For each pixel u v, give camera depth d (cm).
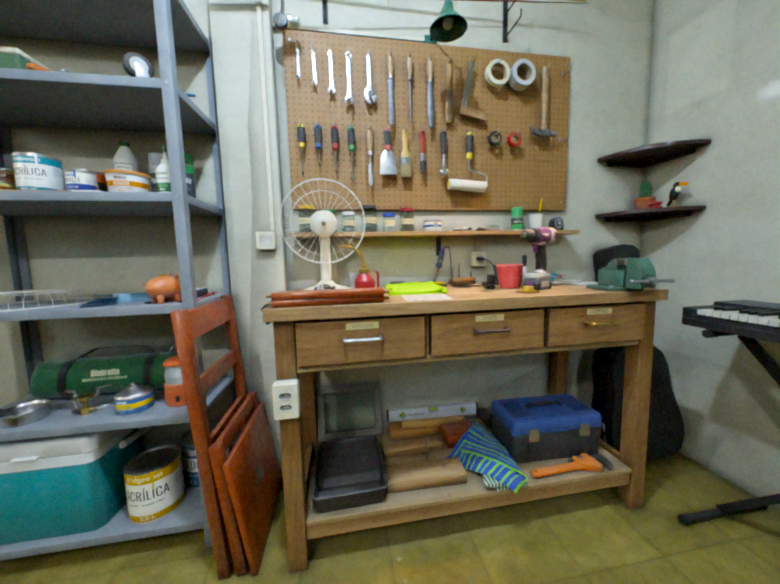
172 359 108.8
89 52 117.7
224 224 128.9
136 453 122.2
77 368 114.5
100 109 104.5
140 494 105.3
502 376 161.6
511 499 111.1
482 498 109.0
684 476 136.4
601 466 116.8
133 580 97.3
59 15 103.6
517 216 144.7
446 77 139.5
